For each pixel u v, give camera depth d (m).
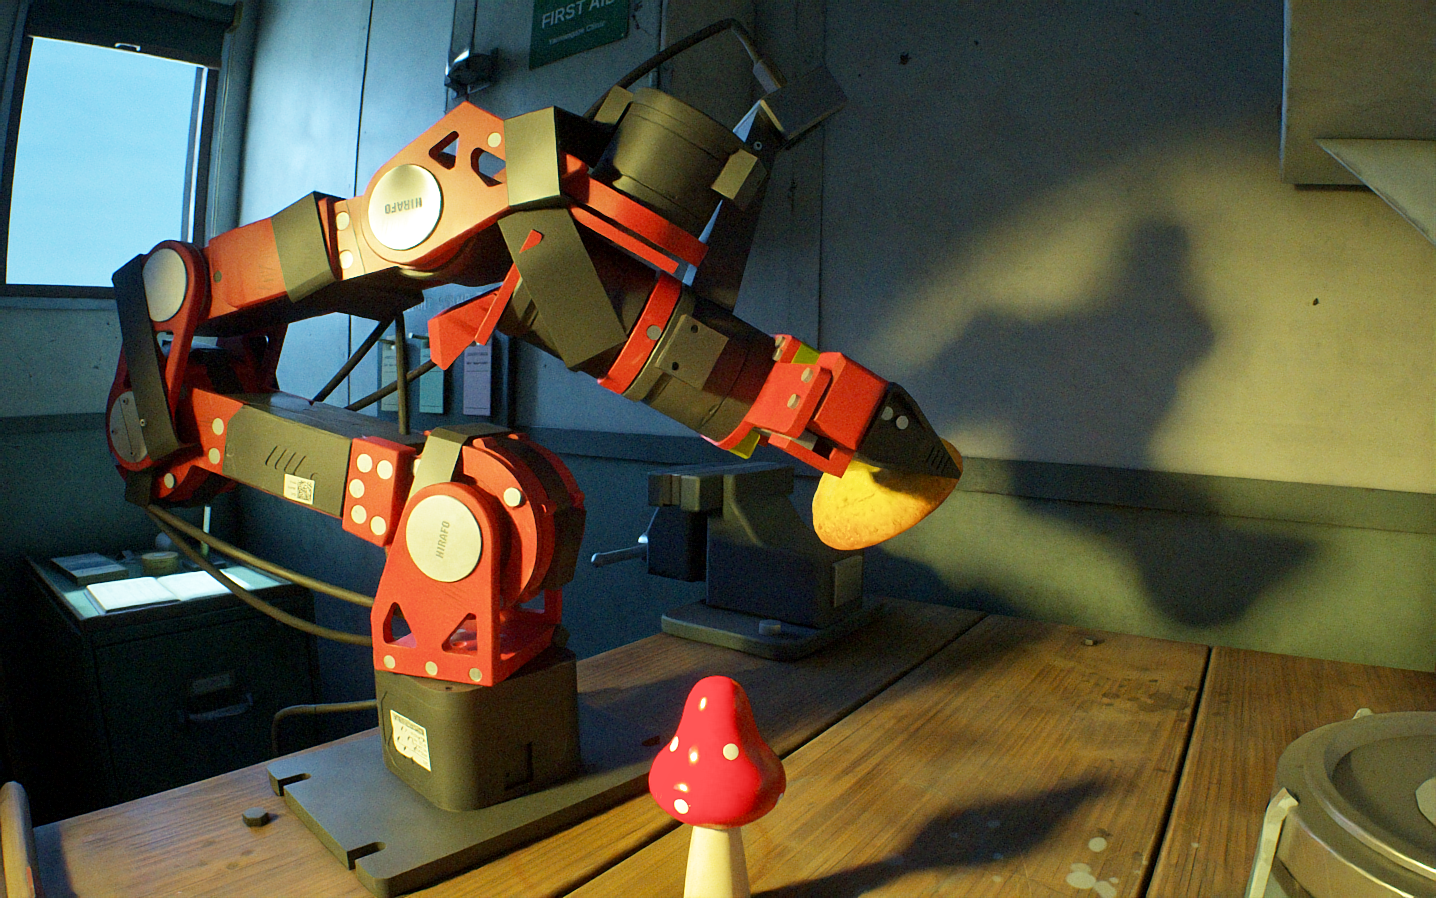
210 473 0.380
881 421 0.335
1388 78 0.333
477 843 0.309
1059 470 0.702
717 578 0.664
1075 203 0.677
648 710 0.486
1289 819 0.138
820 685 0.538
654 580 0.974
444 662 0.336
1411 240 0.526
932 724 0.474
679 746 0.264
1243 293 0.606
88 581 1.193
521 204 0.309
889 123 0.767
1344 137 0.432
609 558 0.692
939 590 0.777
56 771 1.308
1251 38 0.576
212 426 0.358
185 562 1.368
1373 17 0.277
